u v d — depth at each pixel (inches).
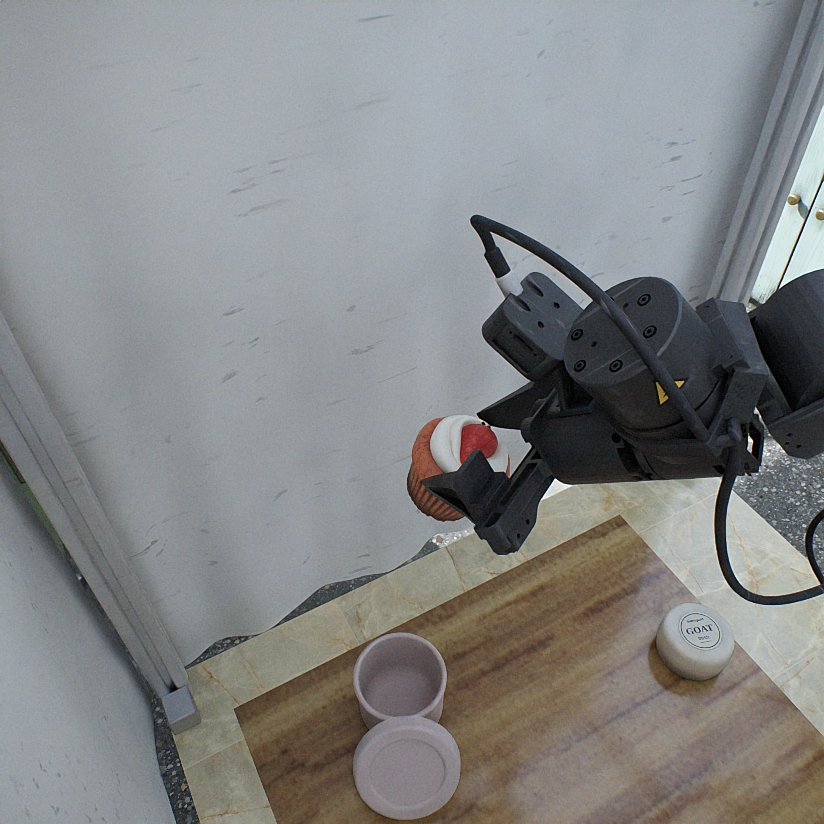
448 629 30.76
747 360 13.49
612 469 16.33
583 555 33.13
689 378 13.29
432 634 30.61
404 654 28.35
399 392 25.73
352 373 24.31
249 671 29.68
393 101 18.67
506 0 18.58
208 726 28.19
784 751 27.17
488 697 28.75
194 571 27.04
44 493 19.28
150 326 19.40
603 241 26.66
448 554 33.33
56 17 14.18
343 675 29.46
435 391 27.36
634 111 23.35
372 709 25.55
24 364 17.55
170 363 20.37
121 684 25.28
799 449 14.07
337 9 16.69
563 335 16.03
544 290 16.42
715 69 23.24
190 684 29.35
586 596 31.71
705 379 13.48
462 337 26.01
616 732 27.74
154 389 20.88
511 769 26.90
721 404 13.65
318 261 20.92
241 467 24.27
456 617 31.13
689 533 33.90
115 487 22.19
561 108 21.84
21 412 17.76
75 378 19.23
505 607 31.41
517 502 16.78
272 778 26.82
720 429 13.75
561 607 31.37
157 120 16.22
